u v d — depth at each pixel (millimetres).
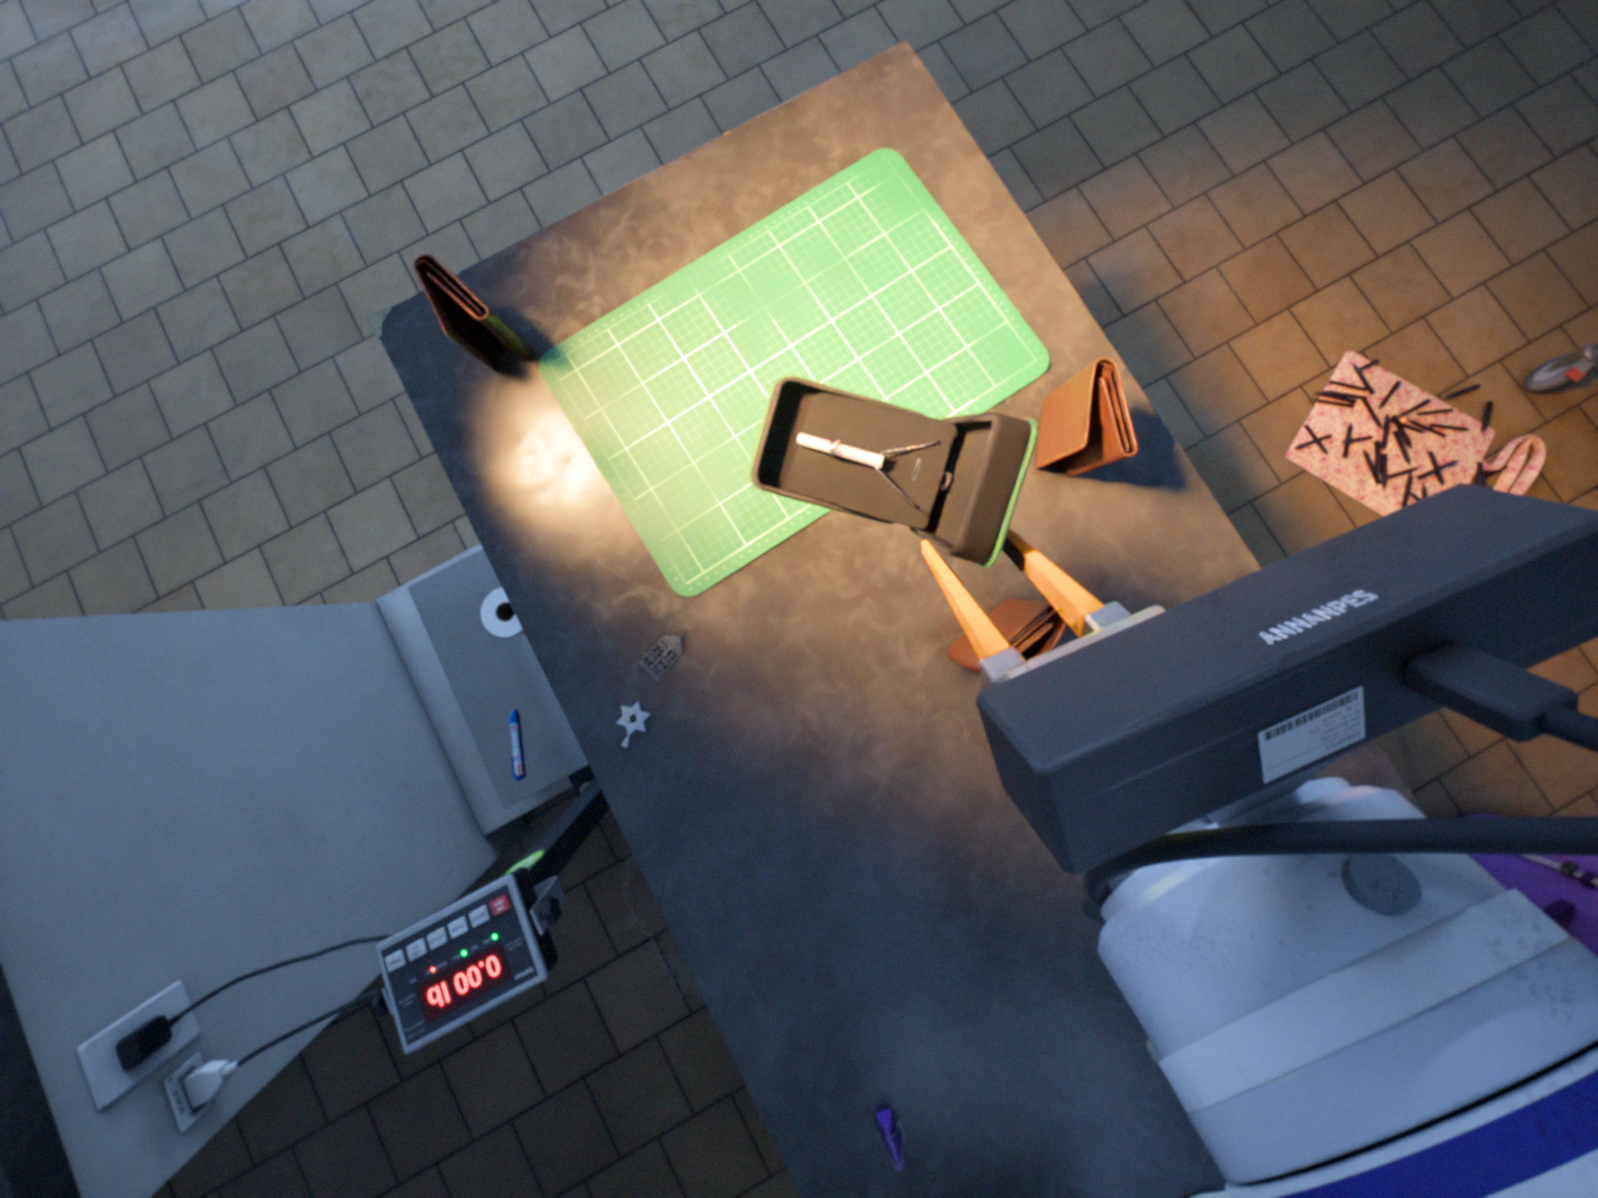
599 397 637
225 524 1733
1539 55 1810
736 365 637
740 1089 1513
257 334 1805
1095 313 1745
